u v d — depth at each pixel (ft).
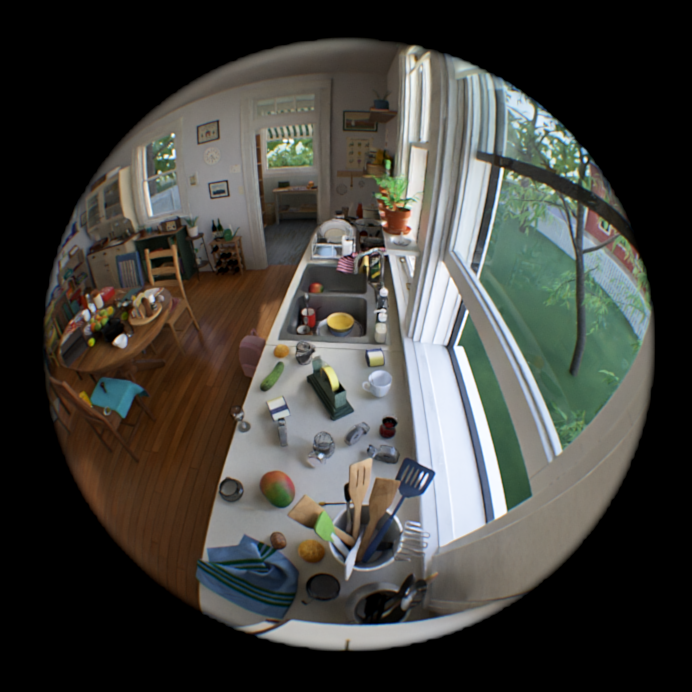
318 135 8.546
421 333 3.674
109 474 4.682
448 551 1.486
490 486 2.260
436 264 2.986
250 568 1.856
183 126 7.567
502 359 1.598
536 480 1.052
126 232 10.293
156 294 6.437
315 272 6.341
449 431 2.738
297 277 5.835
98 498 3.919
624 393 0.573
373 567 1.644
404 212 3.341
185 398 6.904
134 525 3.874
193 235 10.633
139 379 7.271
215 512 2.291
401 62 3.162
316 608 1.627
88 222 8.978
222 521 2.229
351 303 5.359
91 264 10.411
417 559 2.026
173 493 4.837
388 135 7.208
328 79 6.726
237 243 11.229
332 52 3.960
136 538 3.600
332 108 7.744
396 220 3.440
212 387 7.266
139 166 8.525
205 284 11.649
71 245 8.566
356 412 3.342
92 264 10.422
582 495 0.521
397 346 4.251
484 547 1.049
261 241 11.712
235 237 11.355
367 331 4.492
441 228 2.693
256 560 1.896
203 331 9.107
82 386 6.687
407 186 5.106
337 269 6.136
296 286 5.546
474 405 3.021
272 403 3.195
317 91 7.283
